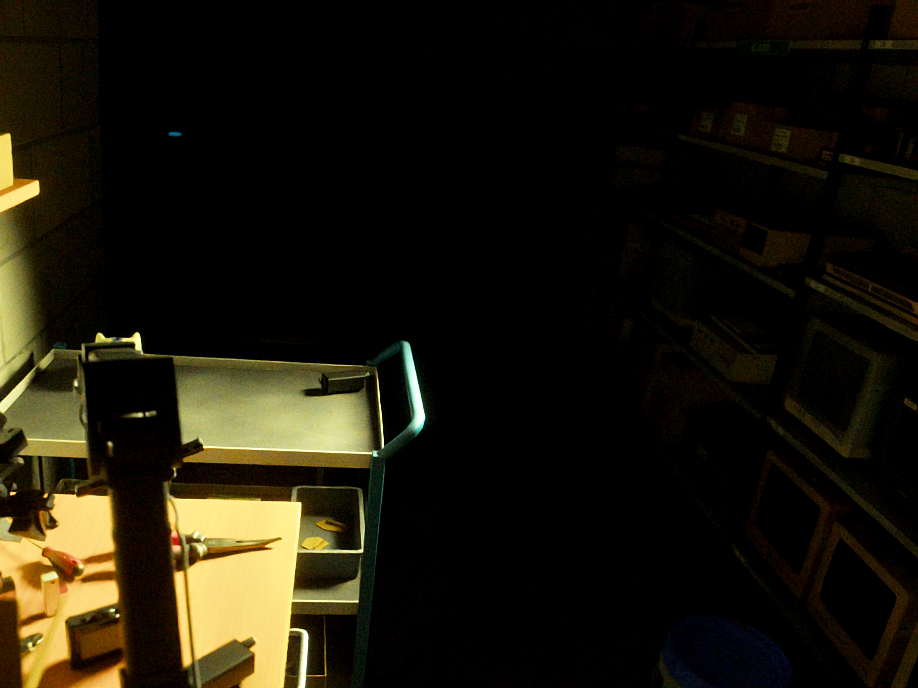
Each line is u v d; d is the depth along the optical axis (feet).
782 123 8.907
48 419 5.054
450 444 11.479
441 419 12.249
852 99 7.403
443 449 11.309
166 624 2.508
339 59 18.973
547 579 8.673
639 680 7.345
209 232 16.051
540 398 11.707
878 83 9.673
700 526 10.053
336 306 17.115
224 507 4.268
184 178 15.931
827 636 7.597
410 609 7.968
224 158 15.564
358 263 20.798
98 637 3.086
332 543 6.013
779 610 8.035
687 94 11.132
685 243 11.292
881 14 7.135
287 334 15.145
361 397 5.874
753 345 9.466
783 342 8.300
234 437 5.085
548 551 9.180
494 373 12.245
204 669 2.977
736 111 9.862
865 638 6.846
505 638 7.708
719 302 10.925
